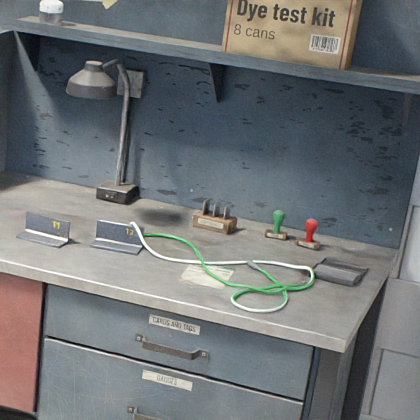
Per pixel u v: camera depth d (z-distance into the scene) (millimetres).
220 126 3135
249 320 2557
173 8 3076
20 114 3355
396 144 2972
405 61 2896
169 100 3166
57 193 3268
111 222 2893
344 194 3067
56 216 3083
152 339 2688
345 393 3205
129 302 2681
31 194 3240
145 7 3104
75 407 2835
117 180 3248
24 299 2786
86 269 2744
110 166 3300
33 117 3342
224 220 3060
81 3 3170
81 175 3345
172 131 3193
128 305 2682
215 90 3047
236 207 3195
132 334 2704
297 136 3063
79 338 2764
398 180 3001
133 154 3260
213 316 2588
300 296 2699
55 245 2856
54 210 3128
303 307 2638
